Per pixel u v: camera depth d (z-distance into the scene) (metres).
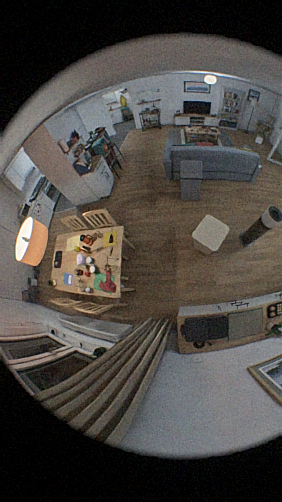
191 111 3.103
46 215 2.288
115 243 1.542
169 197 2.607
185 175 1.941
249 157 2.021
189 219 2.452
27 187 1.611
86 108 2.036
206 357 0.992
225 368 0.746
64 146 1.097
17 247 0.567
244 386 0.459
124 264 2.209
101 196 2.533
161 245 2.307
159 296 2.053
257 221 1.726
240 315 1.220
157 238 2.346
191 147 1.993
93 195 2.425
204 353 1.083
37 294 1.918
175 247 2.295
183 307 1.799
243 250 2.270
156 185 2.714
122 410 0.185
